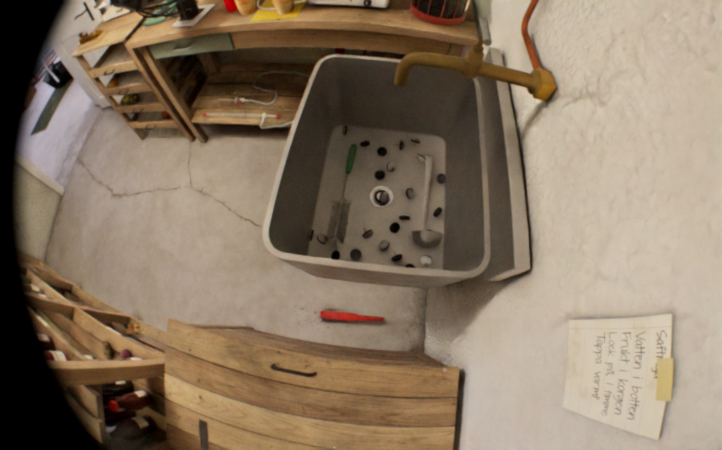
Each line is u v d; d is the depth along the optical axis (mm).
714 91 139
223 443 449
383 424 567
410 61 397
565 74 384
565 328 323
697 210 163
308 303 1217
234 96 1333
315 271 607
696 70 154
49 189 878
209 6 741
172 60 1057
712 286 135
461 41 822
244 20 725
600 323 257
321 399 571
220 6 756
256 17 735
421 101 841
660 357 163
